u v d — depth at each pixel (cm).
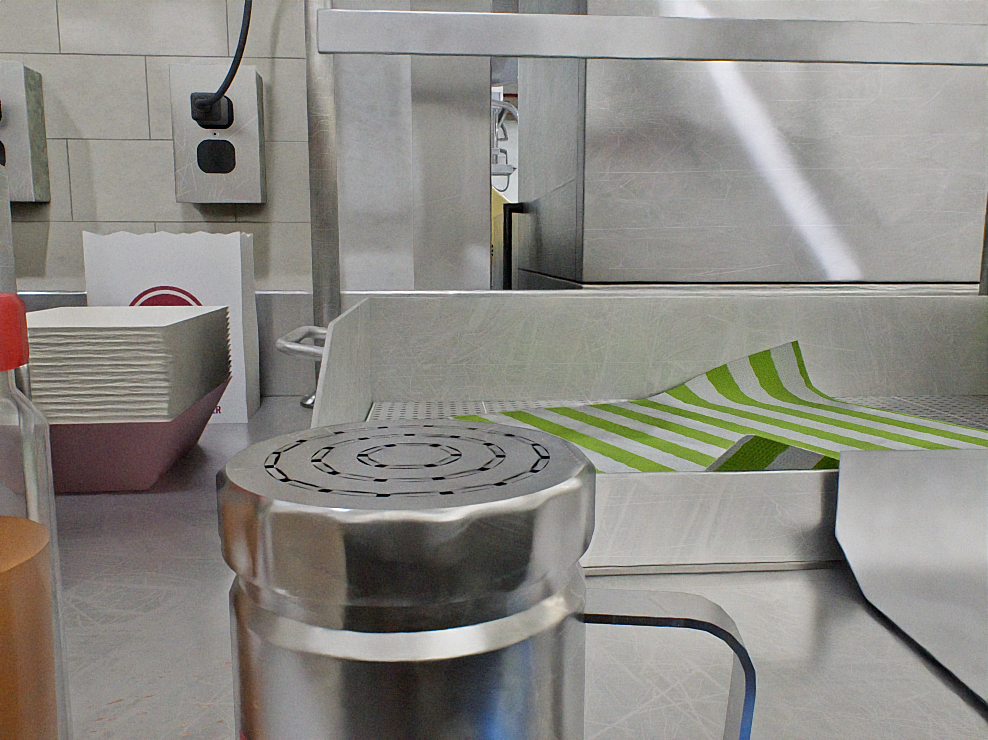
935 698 25.3
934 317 69.4
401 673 12.9
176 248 62.9
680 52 69.8
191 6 75.2
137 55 75.4
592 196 95.3
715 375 68.4
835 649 28.4
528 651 13.7
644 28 69.3
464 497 13.2
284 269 79.3
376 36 67.8
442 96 78.0
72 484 46.3
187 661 27.5
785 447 33.9
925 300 69.1
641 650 28.3
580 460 15.6
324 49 67.6
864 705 24.9
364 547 12.5
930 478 33.9
